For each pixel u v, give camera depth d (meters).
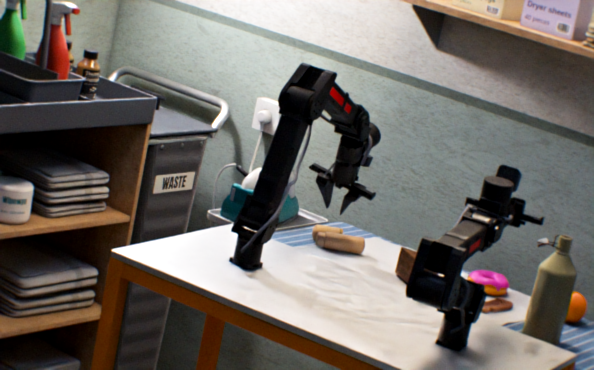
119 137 4.145
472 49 3.913
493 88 3.884
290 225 3.964
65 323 4.061
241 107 4.384
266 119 4.262
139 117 4.035
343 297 3.304
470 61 3.920
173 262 3.303
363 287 3.401
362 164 3.650
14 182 3.886
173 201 4.277
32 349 4.231
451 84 3.959
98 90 4.198
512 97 3.853
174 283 3.218
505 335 3.268
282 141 3.367
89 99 3.936
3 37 3.994
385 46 4.074
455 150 3.966
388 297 3.367
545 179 3.812
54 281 4.047
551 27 3.611
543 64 3.792
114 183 4.168
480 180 3.927
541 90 3.801
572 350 3.380
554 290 3.338
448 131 3.975
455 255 2.854
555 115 3.782
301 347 3.066
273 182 3.359
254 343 4.417
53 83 3.834
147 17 4.578
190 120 4.347
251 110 4.363
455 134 3.963
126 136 4.129
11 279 3.995
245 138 4.383
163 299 4.387
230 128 4.414
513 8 3.710
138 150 4.106
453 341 3.108
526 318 3.393
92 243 4.236
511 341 3.236
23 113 3.698
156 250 3.360
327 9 4.179
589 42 3.531
